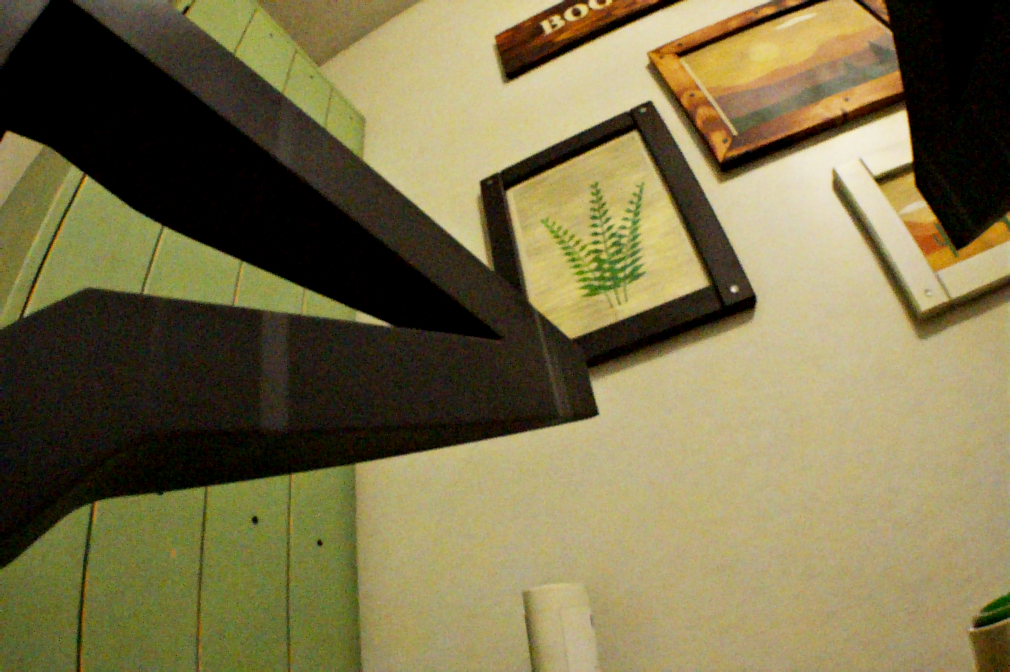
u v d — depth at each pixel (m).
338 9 1.379
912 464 0.410
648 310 0.606
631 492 0.543
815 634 0.393
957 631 0.322
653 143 0.710
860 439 0.447
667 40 0.820
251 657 0.470
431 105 1.075
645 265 0.645
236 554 0.511
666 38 0.824
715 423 0.531
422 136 1.035
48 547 0.340
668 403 0.566
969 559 0.344
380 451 0.051
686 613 0.461
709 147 0.664
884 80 0.562
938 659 0.320
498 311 0.063
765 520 0.464
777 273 0.563
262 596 0.517
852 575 0.400
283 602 0.538
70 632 0.324
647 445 0.557
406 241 0.056
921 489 0.397
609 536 0.534
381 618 0.616
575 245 0.713
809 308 0.528
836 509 0.433
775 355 0.527
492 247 0.772
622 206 0.702
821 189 0.575
